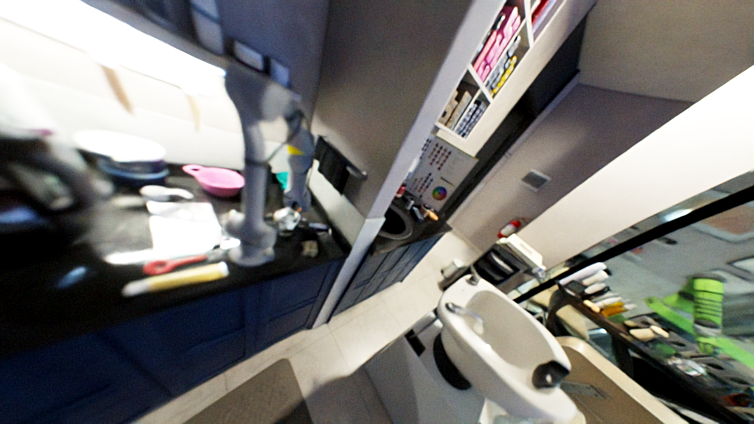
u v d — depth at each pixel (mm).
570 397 1298
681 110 2155
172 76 592
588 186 1593
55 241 430
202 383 960
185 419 877
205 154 753
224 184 770
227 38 607
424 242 1420
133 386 622
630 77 2102
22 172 359
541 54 1630
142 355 544
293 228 702
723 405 1261
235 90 318
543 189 2870
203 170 702
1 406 447
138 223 532
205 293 481
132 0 512
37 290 388
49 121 511
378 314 1663
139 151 577
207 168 770
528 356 858
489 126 1968
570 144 2632
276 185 928
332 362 1244
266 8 612
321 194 924
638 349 1387
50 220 407
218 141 747
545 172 2830
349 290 1143
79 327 375
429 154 1543
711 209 1299
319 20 691
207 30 530
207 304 551
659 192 1404
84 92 558
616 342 1570
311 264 681
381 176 627
